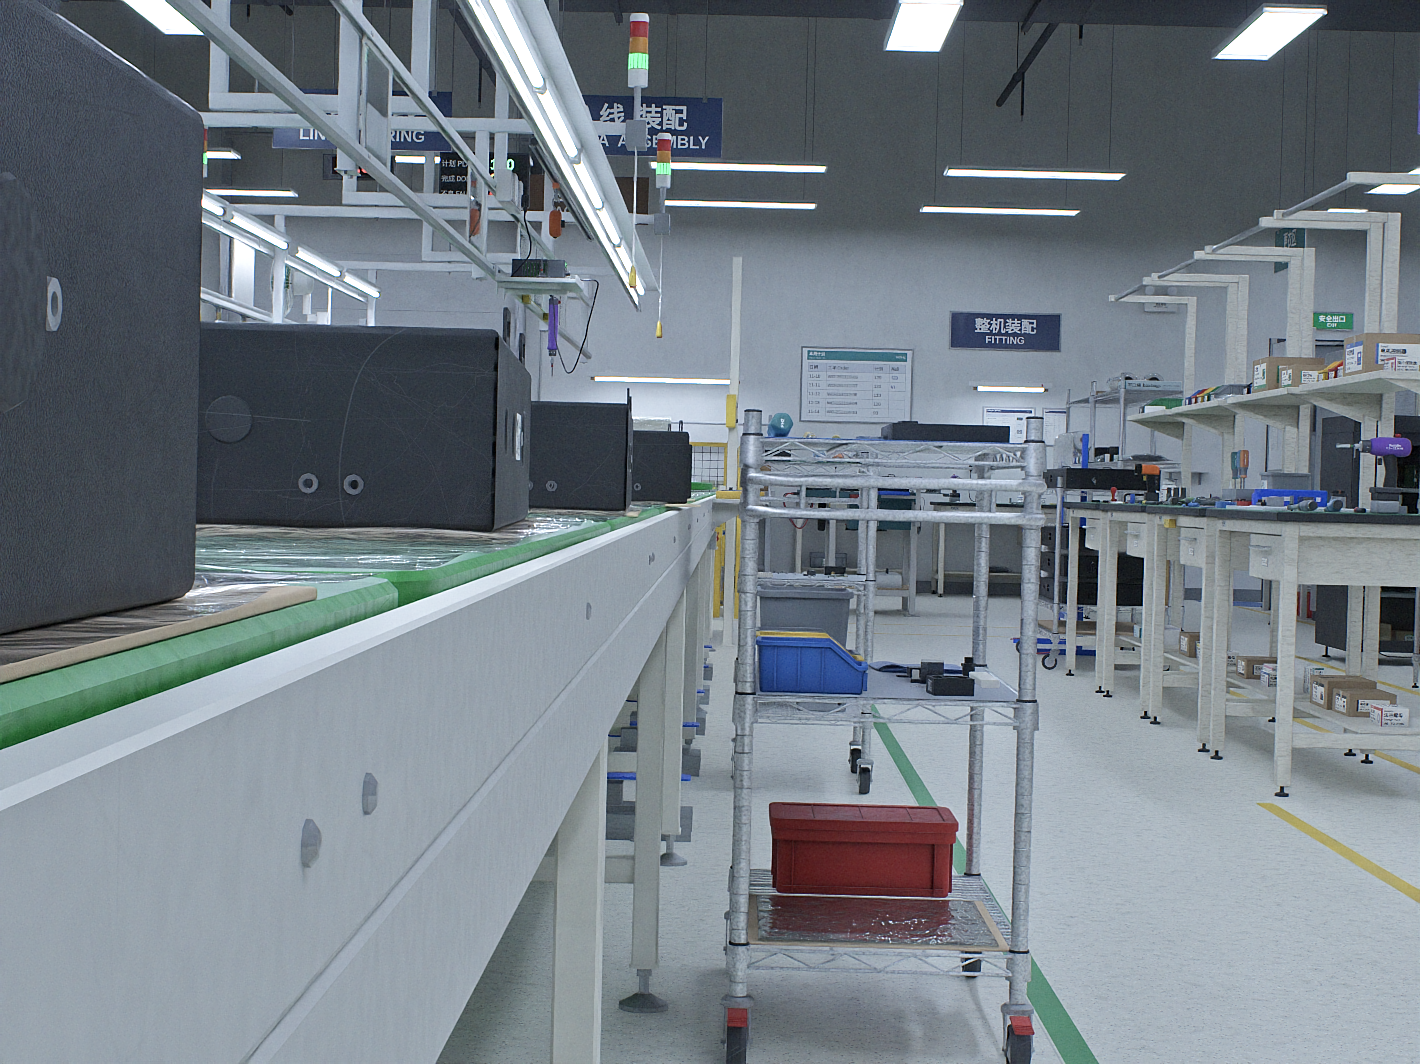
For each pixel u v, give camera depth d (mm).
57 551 380
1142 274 19101
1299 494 7341
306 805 432
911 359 19136
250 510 1145
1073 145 19082
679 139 11746
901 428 3382
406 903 570
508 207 7625
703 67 19105
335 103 7371
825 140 19107
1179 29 19045
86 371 394
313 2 13737
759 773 6806
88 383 395
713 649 11774
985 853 5404
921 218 19114
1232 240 8171
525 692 884
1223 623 7456
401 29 19130
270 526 1148
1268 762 7428
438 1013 640
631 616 1780
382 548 963
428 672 600
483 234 7381
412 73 7366
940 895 3810
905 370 19141
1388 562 6588
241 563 762
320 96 7371
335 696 461
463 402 1148
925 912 3656
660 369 19174
